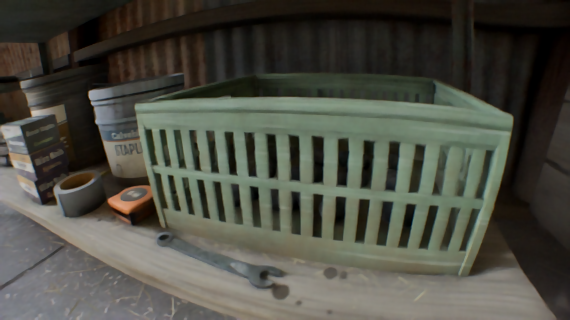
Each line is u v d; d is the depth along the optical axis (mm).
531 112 589
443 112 202
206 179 313
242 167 291
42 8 529
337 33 762
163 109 295
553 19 430
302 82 588
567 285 400
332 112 235
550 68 507
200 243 345
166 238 355
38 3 493
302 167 268
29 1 472
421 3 526
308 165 265
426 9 528
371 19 692
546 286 405
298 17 691
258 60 884
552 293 389
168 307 465
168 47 969
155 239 352
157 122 306
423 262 259
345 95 566
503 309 197
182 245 332
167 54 993
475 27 568
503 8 457
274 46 854
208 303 263
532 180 589
